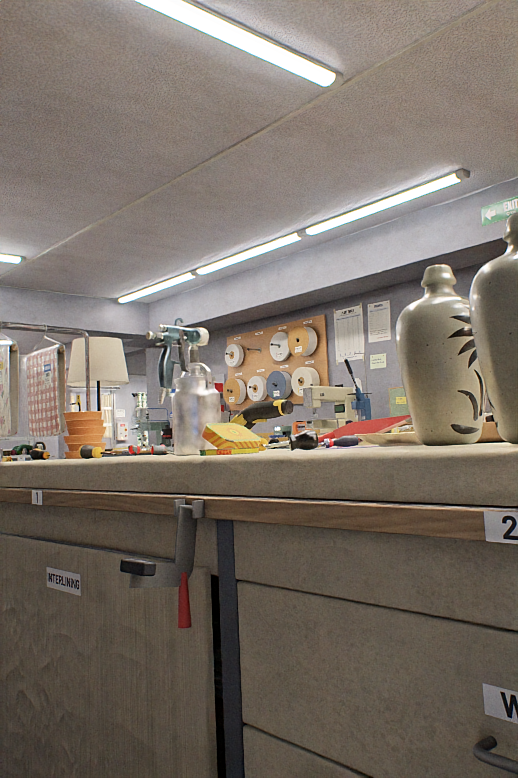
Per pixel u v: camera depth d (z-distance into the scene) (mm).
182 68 2709
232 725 999
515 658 677
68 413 1747
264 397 6126
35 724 1457
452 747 727
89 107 2982
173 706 1081
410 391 1003
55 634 1398
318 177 3866
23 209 4173
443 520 680
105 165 3584
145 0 2226
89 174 3691
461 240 4254
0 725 1593
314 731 876
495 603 695
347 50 2635
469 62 2760
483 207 4144
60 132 3201
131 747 1169
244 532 989
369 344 5317
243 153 3508
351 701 831
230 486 969
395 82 2885
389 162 3703
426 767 750
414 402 998
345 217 4467
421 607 761
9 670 1564
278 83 2850
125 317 6744
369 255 4800
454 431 969
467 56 2717
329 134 3337
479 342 791
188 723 1050
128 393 13868
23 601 1518
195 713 1037
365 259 4826
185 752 1054
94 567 1283
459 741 721
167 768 1089
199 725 1029
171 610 1091
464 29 2538
